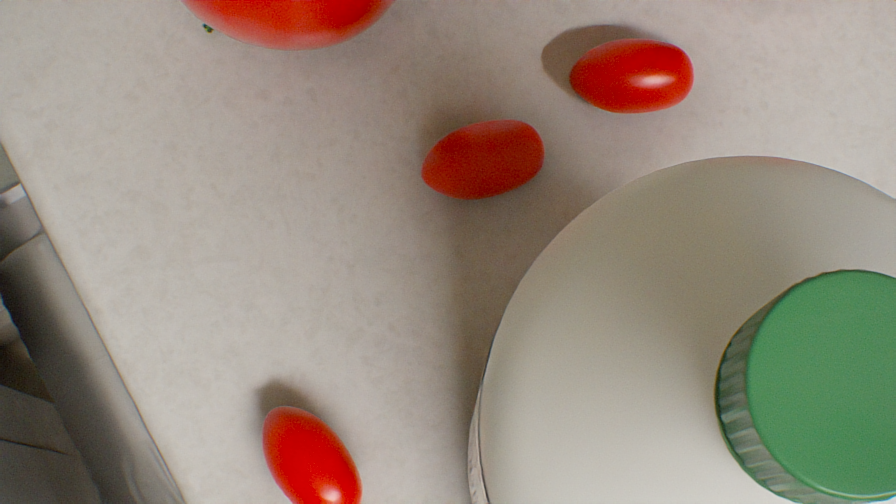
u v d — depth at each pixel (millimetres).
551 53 543
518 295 335
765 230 310
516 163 512
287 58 542
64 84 540
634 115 539
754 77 542
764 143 537
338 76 541
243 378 521
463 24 545
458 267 529
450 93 540
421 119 538
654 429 294
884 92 541
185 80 540
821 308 252
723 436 276
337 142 536
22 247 1170
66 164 534
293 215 532
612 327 308
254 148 536
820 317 252
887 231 319
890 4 547
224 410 519
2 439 1156
